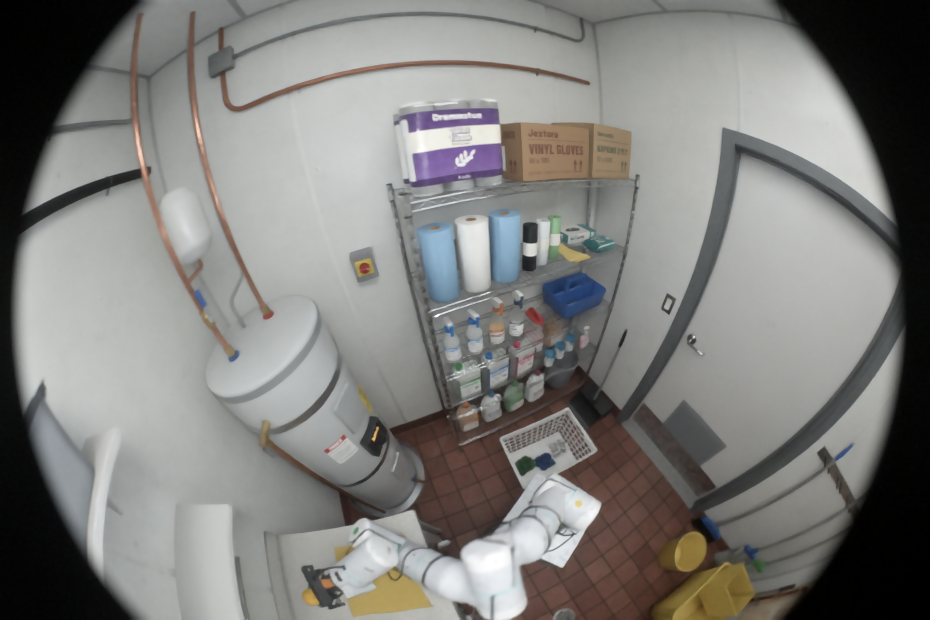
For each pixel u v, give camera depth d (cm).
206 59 27.5
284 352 63.5
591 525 116.4
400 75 68.9
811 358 32.7
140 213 35.6
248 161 64.3
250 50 36.0
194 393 56.9
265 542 52.1
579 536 71.1
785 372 48.1
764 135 29.2
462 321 150.4
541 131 72.2
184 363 55.9
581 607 70.1
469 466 167.6
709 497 85.0
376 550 40.9
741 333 75.0
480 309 151.9
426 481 160.4
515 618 73.6
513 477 156.6
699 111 52.3
